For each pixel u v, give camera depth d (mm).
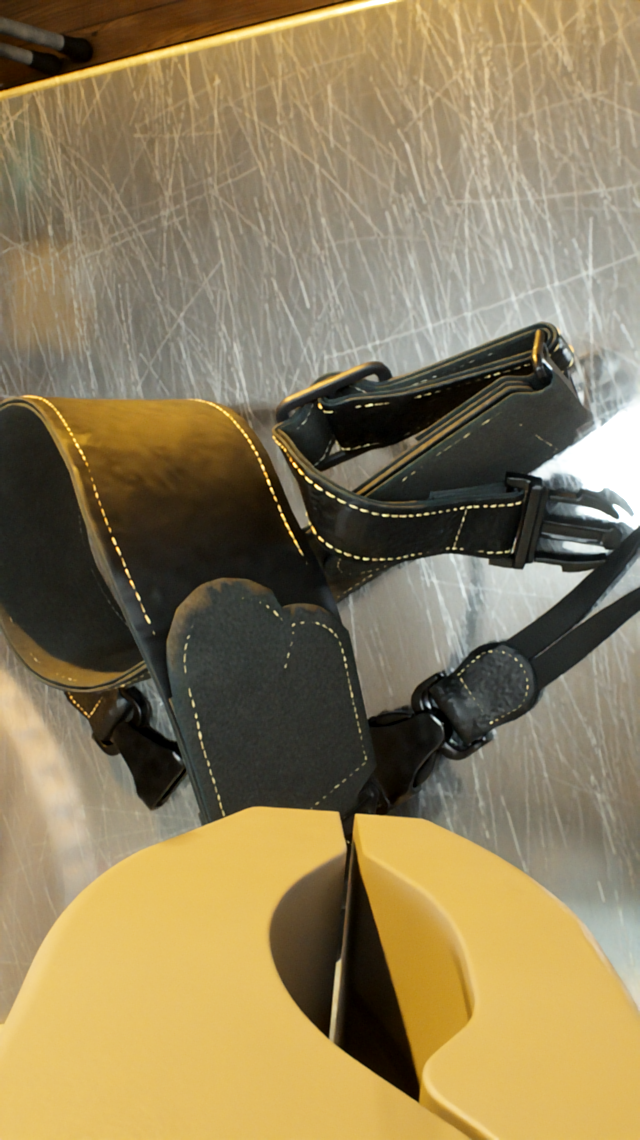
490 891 130
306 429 338
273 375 423
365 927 144
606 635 363
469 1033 98
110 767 482
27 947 518
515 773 386
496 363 326
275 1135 83
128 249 454
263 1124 84
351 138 399
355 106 397
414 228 389
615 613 358
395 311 395
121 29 1580
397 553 333
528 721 382
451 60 377
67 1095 86
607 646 366
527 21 363
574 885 379
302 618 330
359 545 323
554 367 324
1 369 496
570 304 363
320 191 407
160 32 1546
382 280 397
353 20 394
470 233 379
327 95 402
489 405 308
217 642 309
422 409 336
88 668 414
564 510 370
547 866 383
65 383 477
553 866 382
